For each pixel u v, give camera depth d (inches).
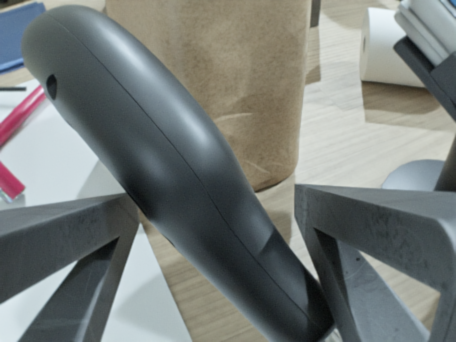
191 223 4.05
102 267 4.02
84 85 4.02
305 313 4.06
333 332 4.38
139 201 4.04
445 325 2.07
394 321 3.38
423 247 2.30
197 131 3.96
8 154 12.95
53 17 4.63
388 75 13.86
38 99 14.03
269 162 11.19
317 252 4.29
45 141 13.27
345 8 18.84
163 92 4.01
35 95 13.97
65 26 4.40
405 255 2.51
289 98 10.03
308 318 4.04
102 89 3.97
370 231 3.01
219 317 9.38
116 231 4.27
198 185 3.92
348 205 3.39
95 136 3.99
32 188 11.96
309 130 13.35
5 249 2.33
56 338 3.35
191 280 10.03
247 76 9.15
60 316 3.54
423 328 3.30
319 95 14.51
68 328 3.44
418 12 7.03
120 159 3.91
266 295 4.16
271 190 11.79
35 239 2.68
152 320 9.24
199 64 8.26
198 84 8.55
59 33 4.35
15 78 16.04
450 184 9.66
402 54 7.51
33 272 2.64
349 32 17.35
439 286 2.14
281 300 4.13
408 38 7.52
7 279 2.33
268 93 9.71
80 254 3.39
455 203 2.57
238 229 4.23
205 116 4.15
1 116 14.26
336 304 3.81
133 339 8.94
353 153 12.62
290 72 9.53
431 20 6.91
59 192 11.82
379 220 2.85
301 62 9.52
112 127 3.90
